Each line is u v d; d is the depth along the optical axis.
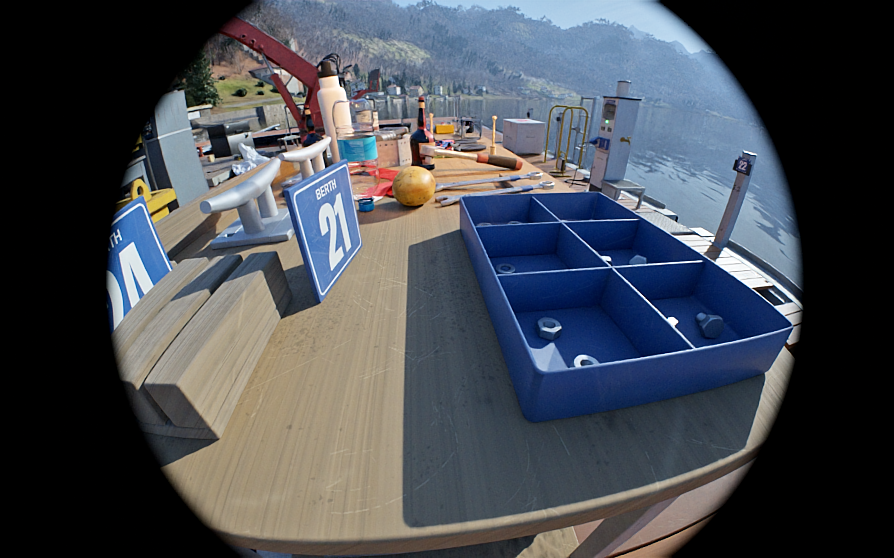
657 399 0.175
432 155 0.670
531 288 0.240
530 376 0.155
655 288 0.256
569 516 0.130
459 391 0.191
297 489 0.139
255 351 0.209
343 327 0.245
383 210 0.488
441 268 0.325
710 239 2.278
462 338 0.232
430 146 0.672
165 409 0.140
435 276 0.311
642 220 0.328
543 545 0.519
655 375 0.160
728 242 2.216
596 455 0.153
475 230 0.298
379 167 0.773
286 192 0.217
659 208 2.944
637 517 0.313
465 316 0.255
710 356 0.159
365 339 0.233
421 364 0.211
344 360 0.214
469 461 0.153
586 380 0.153
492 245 0.327
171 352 0.149
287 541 0.118
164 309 0.183
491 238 0.323
